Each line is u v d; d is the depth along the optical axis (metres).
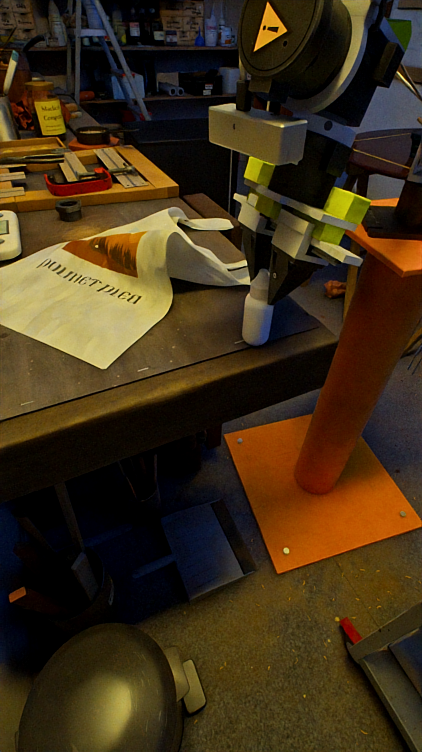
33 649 0.901
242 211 0.392
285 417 1.484
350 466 1.313
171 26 3.261
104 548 1.108
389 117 2.617
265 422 1.462
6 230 0.592
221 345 0.432
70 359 0.410
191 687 0.849
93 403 0.368
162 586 1.037
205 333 0.448
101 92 3.225
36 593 0.559
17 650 0.827
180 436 0.439
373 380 0.844
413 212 0.614
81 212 0.690
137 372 0.397
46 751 0.538
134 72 3.381
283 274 0.343
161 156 2.174
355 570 1.076
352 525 1.160
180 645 0.941
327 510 1.193
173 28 3.276
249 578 1.056
